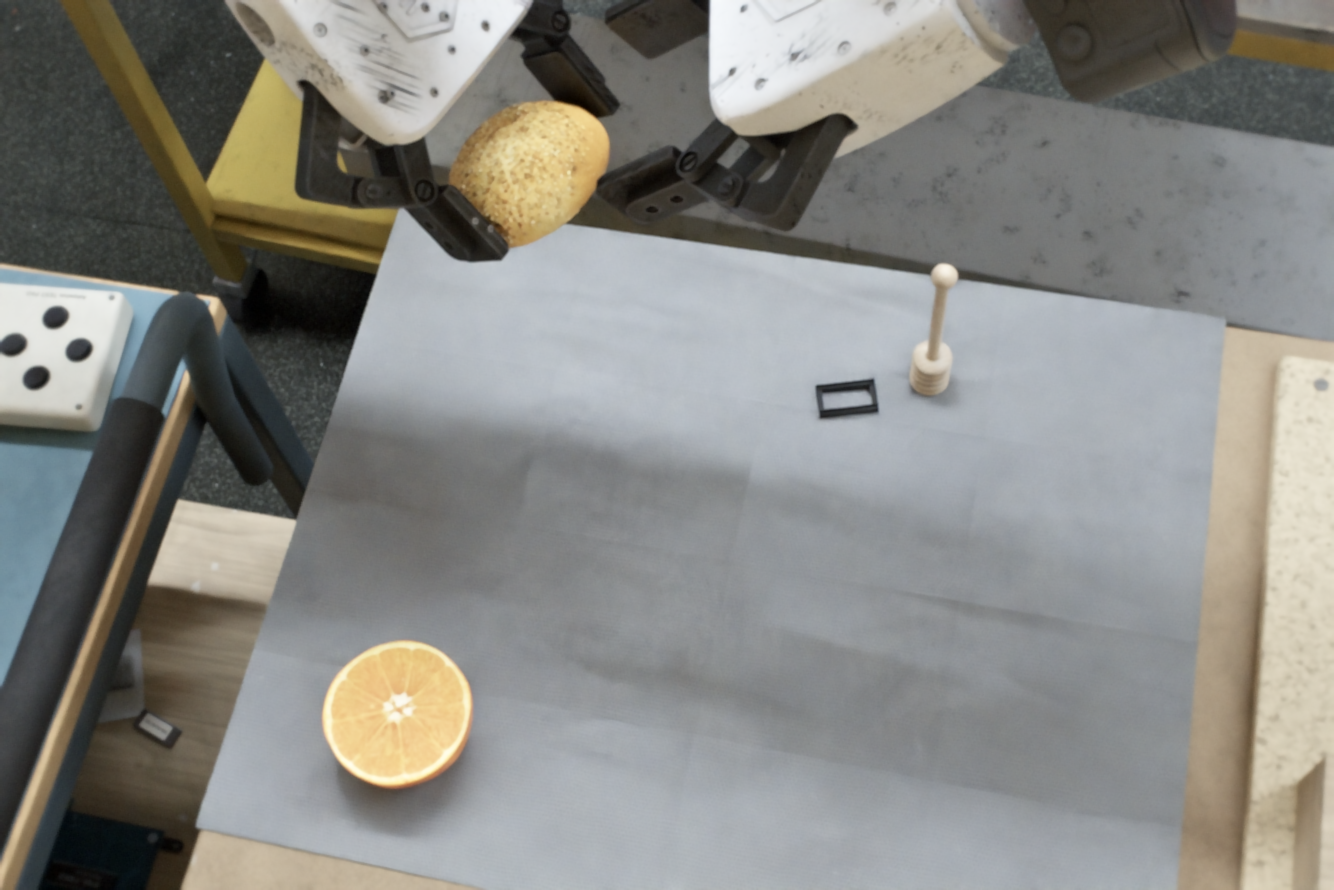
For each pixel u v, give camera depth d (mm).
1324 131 2005
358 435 916
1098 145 1644
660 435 900
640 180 658
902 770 810
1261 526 849
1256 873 765
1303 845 752
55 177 2142
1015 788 802
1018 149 1650
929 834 796
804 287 932
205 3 2246
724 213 1648
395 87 659
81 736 931
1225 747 802
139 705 1286
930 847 793
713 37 634
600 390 915
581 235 960
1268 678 803
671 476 889
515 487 894
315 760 838
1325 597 818
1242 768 797
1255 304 1554
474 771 829
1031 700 820
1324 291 1553
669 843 805
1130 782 798
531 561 875
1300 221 1588
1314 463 848
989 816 797
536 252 957
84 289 1023
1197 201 1607
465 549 881
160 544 990
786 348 916
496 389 921
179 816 1246
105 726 1282
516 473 898
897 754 814
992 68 596
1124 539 851
